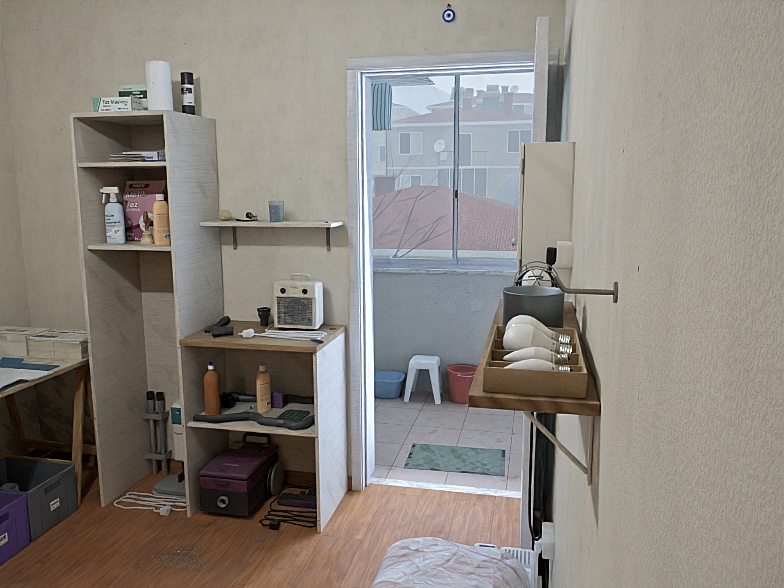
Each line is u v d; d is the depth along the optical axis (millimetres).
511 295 1171
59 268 3700
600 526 818
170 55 3345
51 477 3114
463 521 3169
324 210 3293
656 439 472
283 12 3178
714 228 336
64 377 3813
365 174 3287
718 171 332
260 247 3404
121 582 2697
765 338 257
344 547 2948
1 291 3596
